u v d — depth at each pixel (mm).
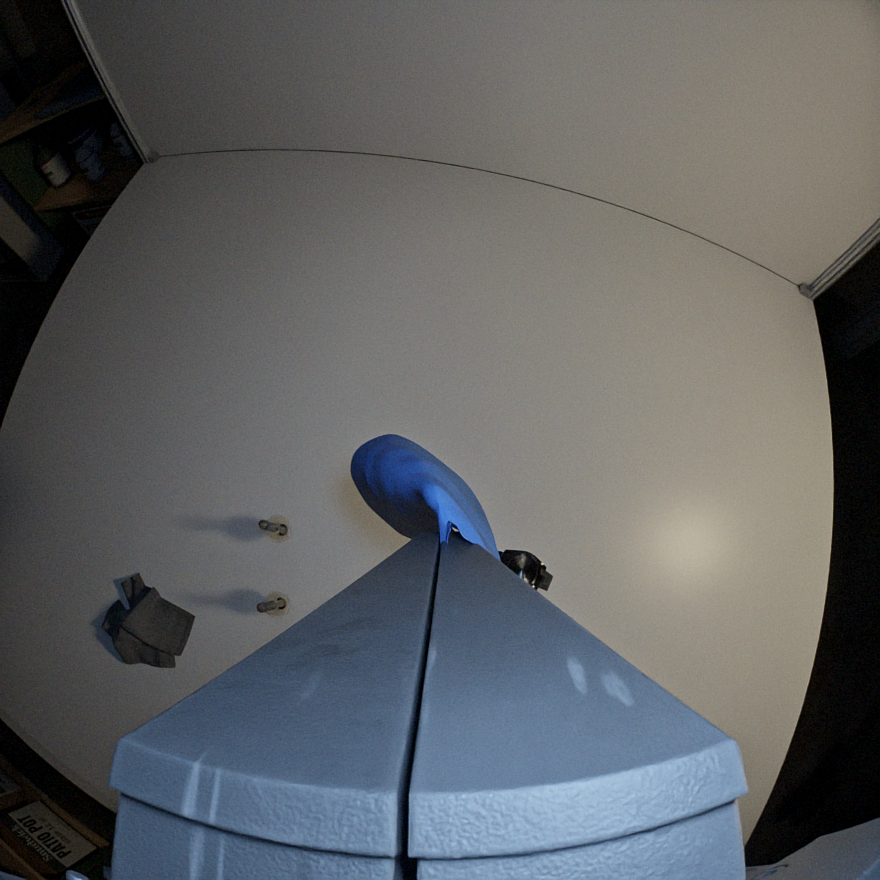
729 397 548
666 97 406
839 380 1354
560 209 627
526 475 515
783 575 480
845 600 1110
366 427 527
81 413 527
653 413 538
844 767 892
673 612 471
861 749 904
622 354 559
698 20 267
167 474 507
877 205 352
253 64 472
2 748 858
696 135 444
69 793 861
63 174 917
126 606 459
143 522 490
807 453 528
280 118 590
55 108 512
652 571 485
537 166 610
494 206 624
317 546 489
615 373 552
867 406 1329
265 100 550
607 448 525
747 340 575
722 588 478
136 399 534
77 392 536
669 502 508
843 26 133
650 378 551
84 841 704
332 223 611
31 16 352
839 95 240
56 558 469
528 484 512
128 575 470
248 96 539
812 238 501
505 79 463
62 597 455
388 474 150
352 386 540
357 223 611
